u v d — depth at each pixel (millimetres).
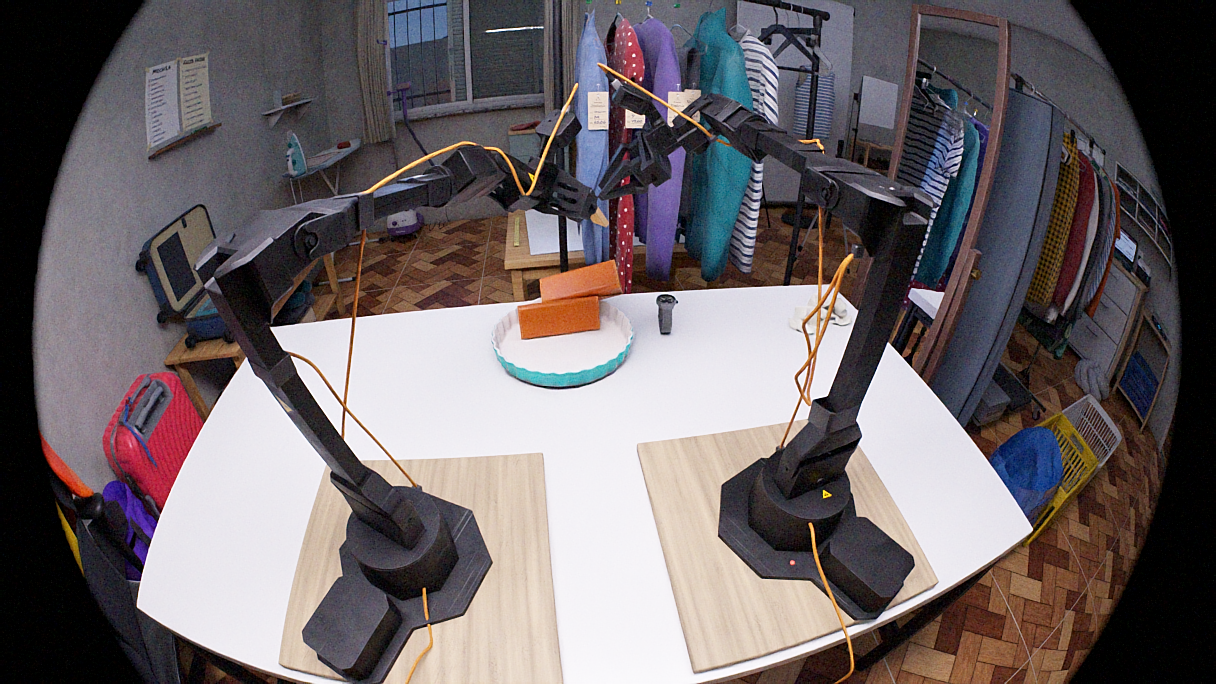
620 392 831
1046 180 756
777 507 504
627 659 438
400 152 3298
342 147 2695
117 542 494
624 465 690
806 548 514
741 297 1119
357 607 402
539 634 448
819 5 2909
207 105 1394
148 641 387
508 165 520
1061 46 1515
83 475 592
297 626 404
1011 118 809
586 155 1032
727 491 612
